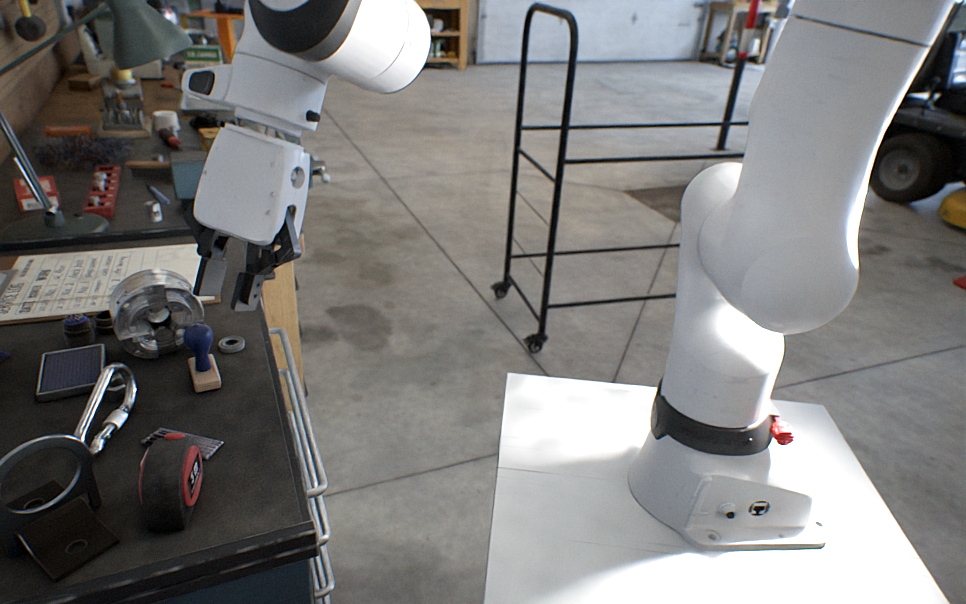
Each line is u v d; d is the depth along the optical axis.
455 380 2.457
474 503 1.917
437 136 5.618
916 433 2.329
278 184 0.620
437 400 2.342
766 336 0.677
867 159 0.561
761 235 0.553
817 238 0.534
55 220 1.250
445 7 8.257
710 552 0.723
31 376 0.780
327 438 2.134
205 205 0.647
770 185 0.561
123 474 0.648
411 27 0.578
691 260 0.689
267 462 0.671
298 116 0.619
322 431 2.163
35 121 1.966
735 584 0.689
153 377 0.789
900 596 0.691
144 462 0.579
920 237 4.024
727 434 0.692
